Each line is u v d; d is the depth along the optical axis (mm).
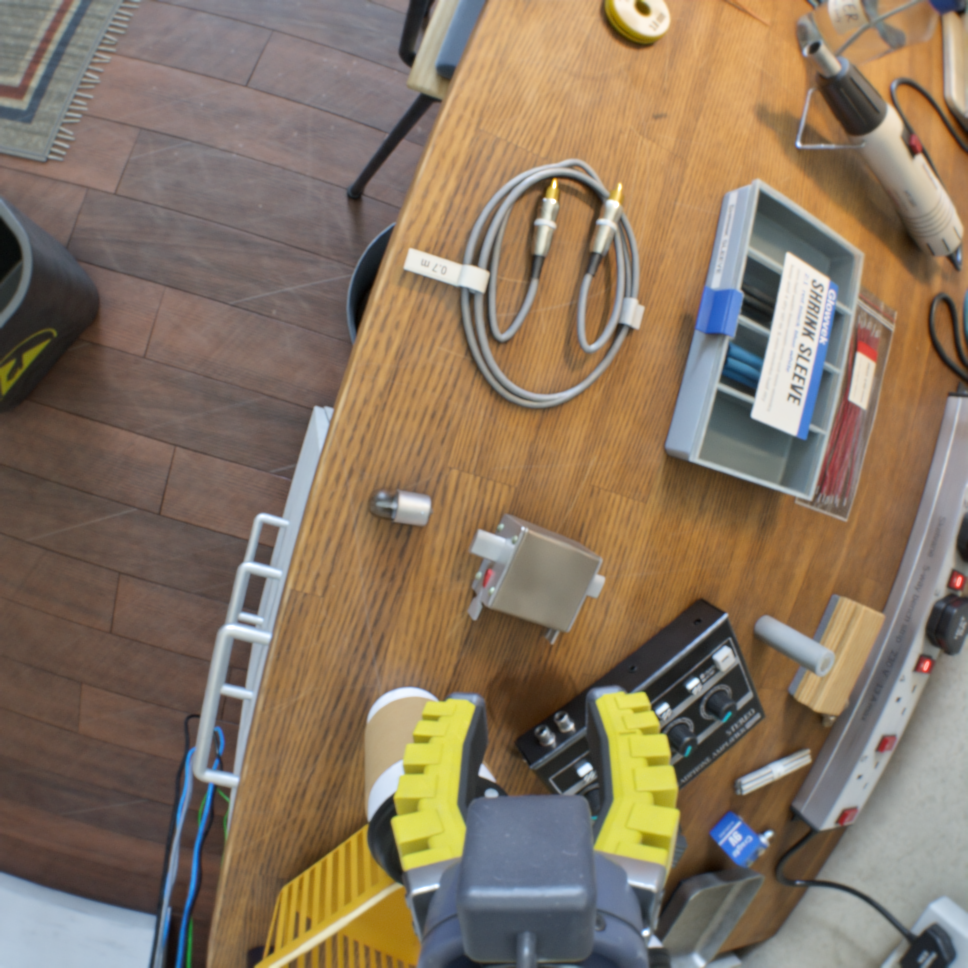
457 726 174
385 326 277
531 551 285
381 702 301
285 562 480
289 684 295
